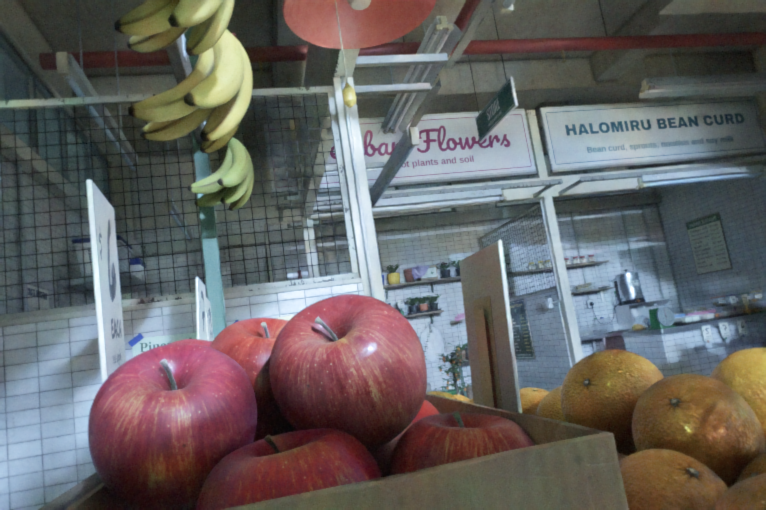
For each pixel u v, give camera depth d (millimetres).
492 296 405
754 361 405
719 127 5503
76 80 2473
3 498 1776
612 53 4958
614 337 6680
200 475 244
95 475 351
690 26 4983
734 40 4447
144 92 4423
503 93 4155
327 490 193
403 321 276
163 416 235
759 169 5014
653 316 5227
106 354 325
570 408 443
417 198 4337
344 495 192
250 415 264
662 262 7096
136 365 259
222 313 1201
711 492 292
